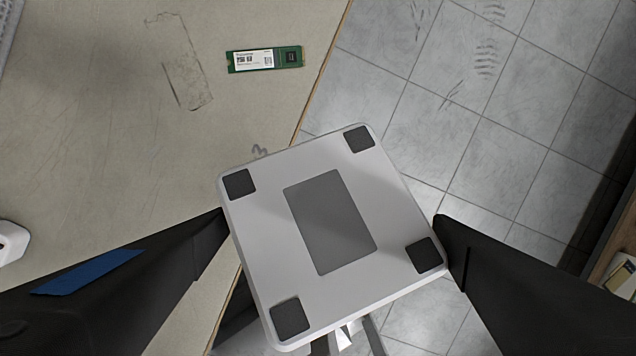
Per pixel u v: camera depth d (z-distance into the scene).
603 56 1.142
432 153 1.142
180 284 0.097
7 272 0.340
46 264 0.342
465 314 1.244
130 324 0.073
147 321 0.080
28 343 0.051
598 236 1.243
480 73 1.115
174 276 0.093
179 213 0.346
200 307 0.363
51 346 0.053
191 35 0.322
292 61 0.331
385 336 1.230
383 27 1.068
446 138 1.138
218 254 0.356
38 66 0.314
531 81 1.134
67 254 0.343
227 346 0.842
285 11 0.325
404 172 1.144
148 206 0.342
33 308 0.060
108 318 0.066
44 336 0.053
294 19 0.327
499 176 1.175
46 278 0.072
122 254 0.085
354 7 1.052
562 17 1.110
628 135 1.193
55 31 0.311
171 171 0.339
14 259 0.326
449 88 1.114
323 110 1.091
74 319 0.058
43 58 0.314
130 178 0.337
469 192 1.174
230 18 0.322
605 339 0.054
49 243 0.339
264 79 0.333
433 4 1.070
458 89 1.117
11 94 0.316
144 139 0.332
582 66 1.141
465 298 1.234
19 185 0.329
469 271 0.100
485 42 1.101
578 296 0.068
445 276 1.214
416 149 1.136
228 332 0.870
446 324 1.244
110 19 0.313
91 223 0.340
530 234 1.218
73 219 0.338
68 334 0.056
